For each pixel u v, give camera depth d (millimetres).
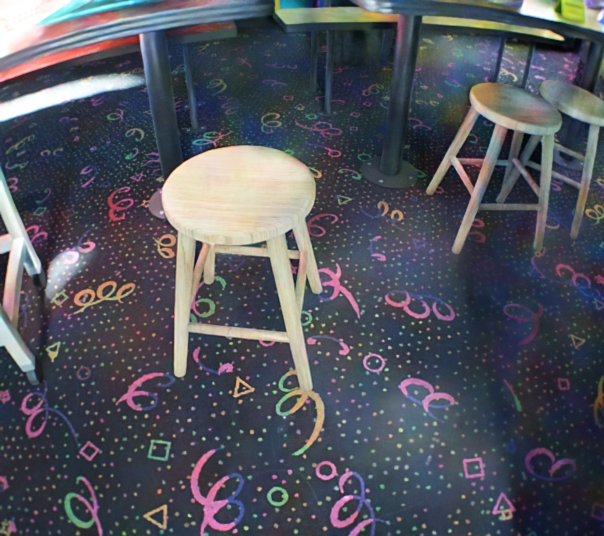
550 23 960
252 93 2183
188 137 1864
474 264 1344
